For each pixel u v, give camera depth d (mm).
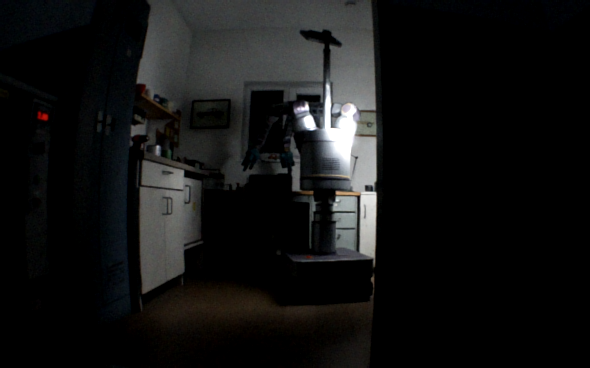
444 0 1090
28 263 829
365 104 3955
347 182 2484
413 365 1039
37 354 808
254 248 3867
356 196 3246
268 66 3949
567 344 972
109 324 1465
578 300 961
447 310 857
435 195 1061
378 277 1081
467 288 1052
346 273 2251
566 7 956
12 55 1048
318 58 3965
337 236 3213
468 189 1064
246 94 4037
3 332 666
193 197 2820
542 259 1062
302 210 3835
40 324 862
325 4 3422
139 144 2165
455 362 1042
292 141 4008
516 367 1035
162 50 3137
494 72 1083
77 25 1059
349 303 2214
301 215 3833
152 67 2961
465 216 1061
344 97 3953
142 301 1894
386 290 1038
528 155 878
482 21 1090
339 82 3959
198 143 3898
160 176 2084
